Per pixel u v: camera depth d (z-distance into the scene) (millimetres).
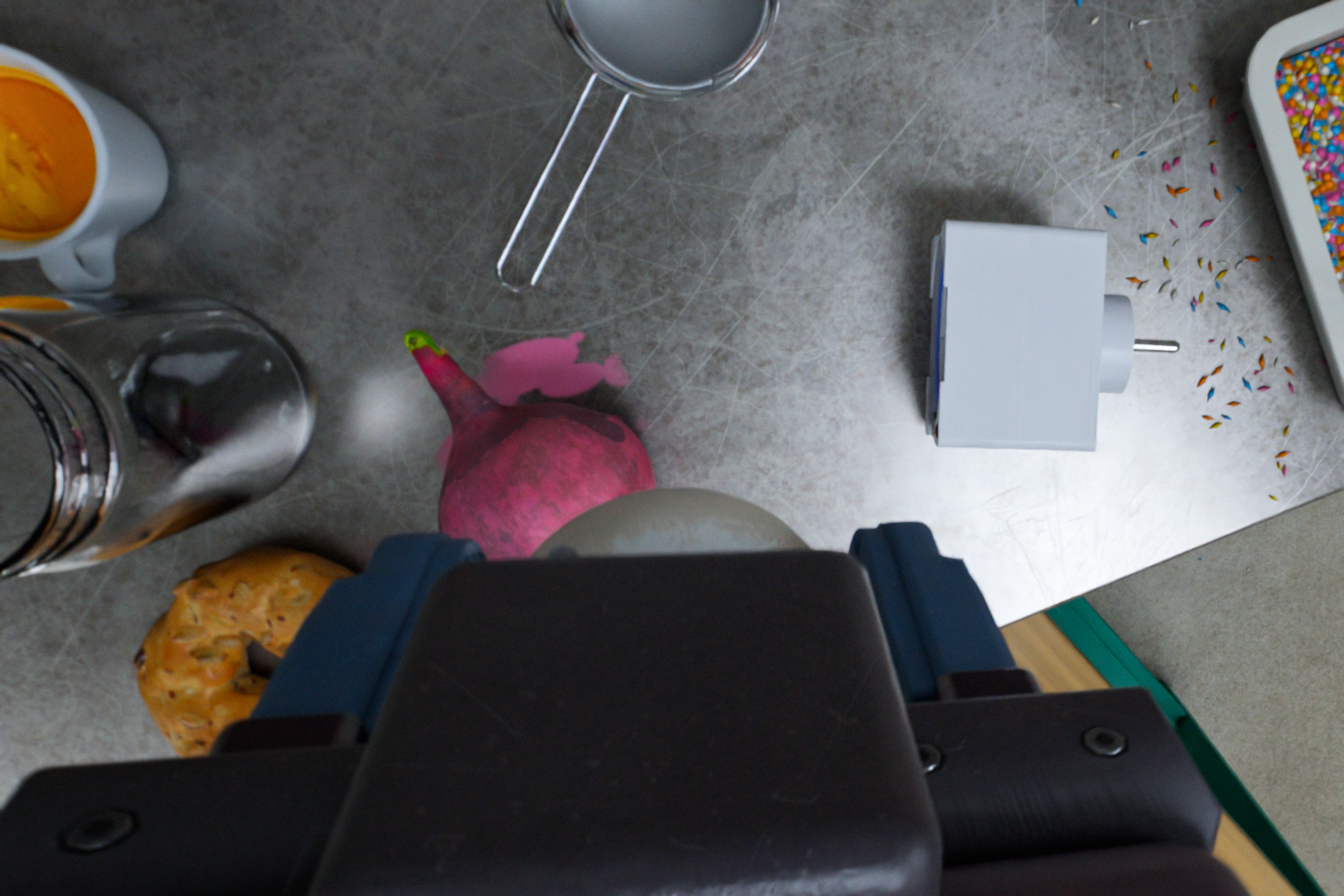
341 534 417
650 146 410
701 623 77
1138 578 1424
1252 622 1459
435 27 393
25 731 411
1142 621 1435
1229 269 452
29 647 407
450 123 399
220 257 395
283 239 397
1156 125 438
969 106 425
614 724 66
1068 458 455
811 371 433
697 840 58
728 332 426
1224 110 441
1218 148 443
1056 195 436
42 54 376
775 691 71
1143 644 1441
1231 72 439
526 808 59
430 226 404
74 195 353
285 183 394
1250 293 455
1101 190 439
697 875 57
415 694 67
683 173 414
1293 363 463
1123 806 97
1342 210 431
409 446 415
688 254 419
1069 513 459
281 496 411
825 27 413
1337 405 469
